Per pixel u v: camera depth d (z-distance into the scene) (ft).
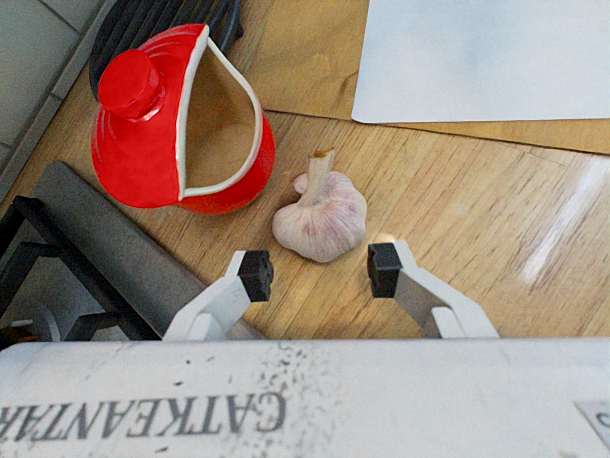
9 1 0.707
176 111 0.356
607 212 0.386
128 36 0.761
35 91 0.838
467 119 0.463
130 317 0.542
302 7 0.636
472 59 0.481
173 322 0.244
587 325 0.370
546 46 0.445
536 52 0.448
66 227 0.737
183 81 0.364
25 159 0.904
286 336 0.506
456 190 0.456
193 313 0.250
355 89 0.550
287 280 0.526
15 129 0.845
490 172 0.444
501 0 0.483
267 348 0.185
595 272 0.378
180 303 0.567
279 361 0.173
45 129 0.906
